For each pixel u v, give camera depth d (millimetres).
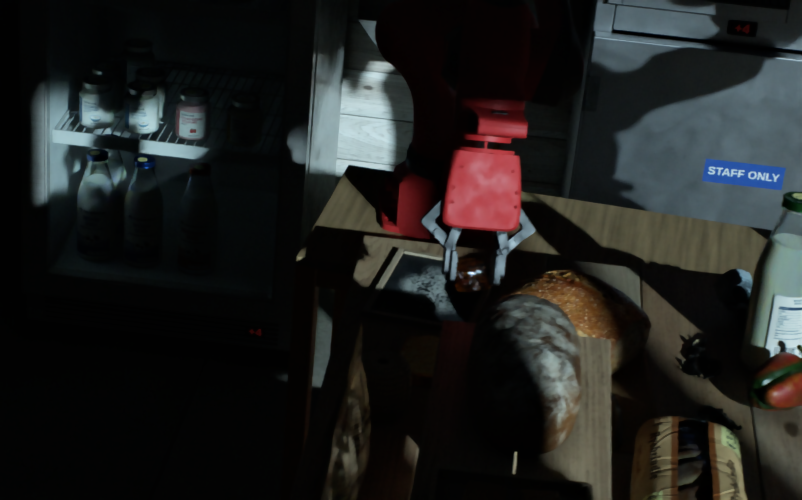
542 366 1898
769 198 3699
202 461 3655
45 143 3821
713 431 2155
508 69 2271
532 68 2354
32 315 4045
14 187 4268
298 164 3780
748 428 2359
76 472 3583
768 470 2272
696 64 3589
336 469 1938
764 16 3555
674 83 3611
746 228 3096
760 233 3082
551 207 3105
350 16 4309
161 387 3897
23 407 3779
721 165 3677
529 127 4388
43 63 3736
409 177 2933
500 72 2270
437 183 2902
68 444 3669
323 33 3807
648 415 2366
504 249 2322
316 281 2872
